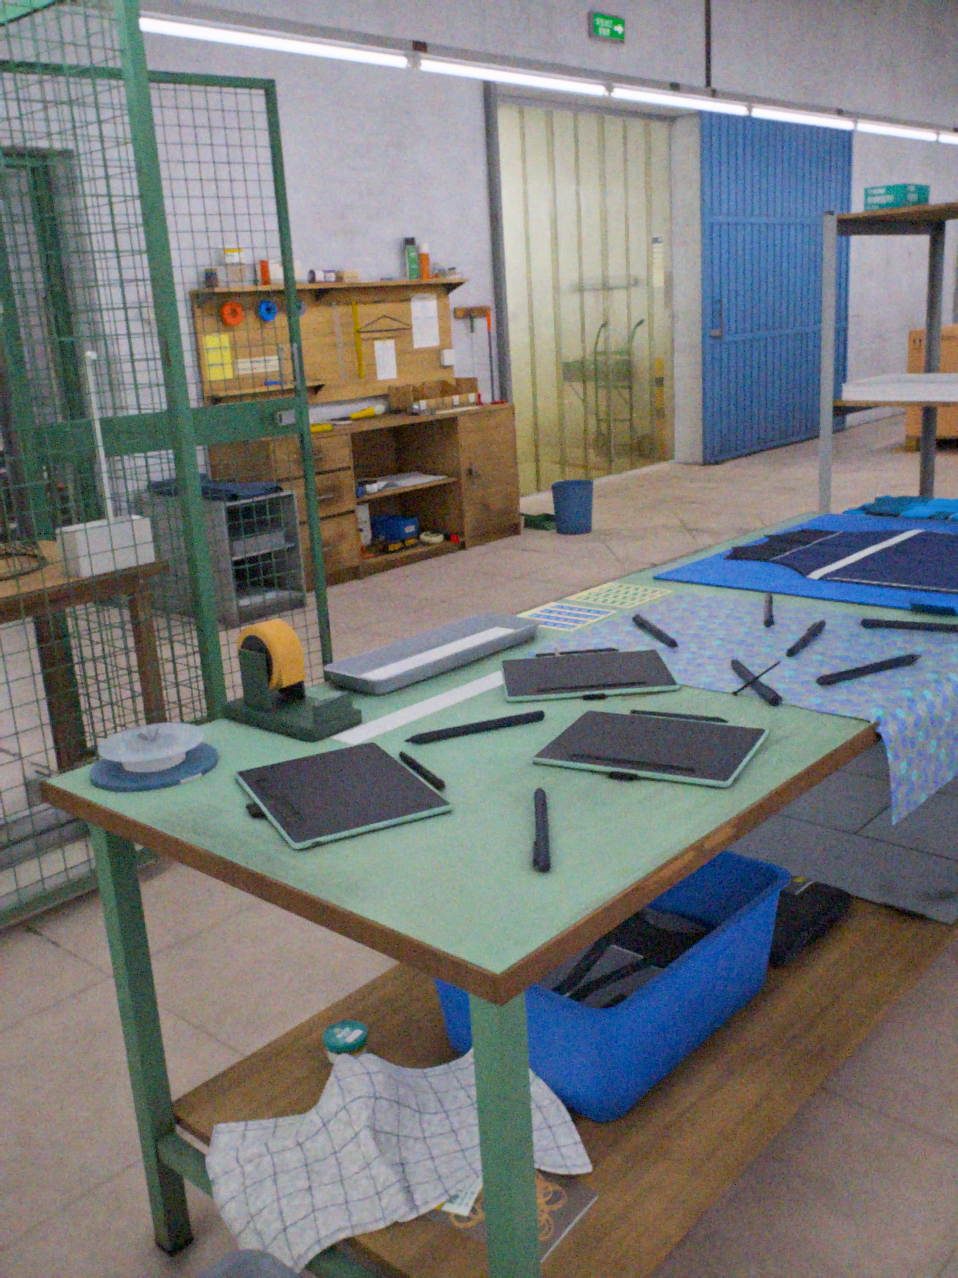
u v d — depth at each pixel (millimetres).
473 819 1392
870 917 2174
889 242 11385
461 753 1600
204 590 2955
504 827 1366
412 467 6894
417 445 6823
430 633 2094
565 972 1879
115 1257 1787
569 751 1558
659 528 7044
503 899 1201
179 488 2899
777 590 2330
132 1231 1836
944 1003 2279
